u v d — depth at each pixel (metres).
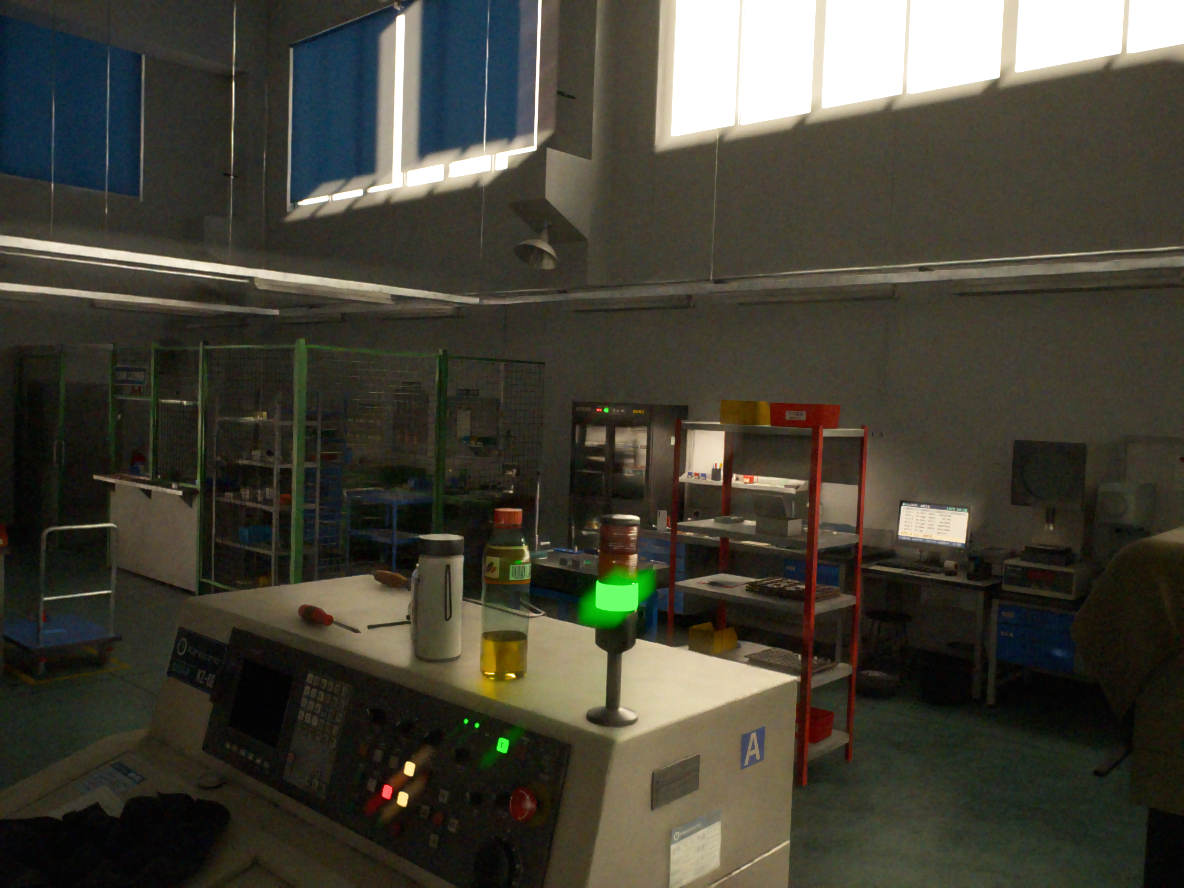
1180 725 3.054
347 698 1.511
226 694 1.718
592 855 1.172
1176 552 3.036
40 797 1.682
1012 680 6.764
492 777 1.287
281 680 1.628
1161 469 6.193
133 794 1.641
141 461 12.477
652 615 5.932
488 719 1.316
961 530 6.838
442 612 1.509
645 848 1.246
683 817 1.303
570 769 1.221
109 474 9.807
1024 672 6.619
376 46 11.572
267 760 1.602
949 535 6.888
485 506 9.385
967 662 6.370
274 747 1.597
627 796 1.212
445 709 1.372
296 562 7.646
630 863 1.225
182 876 1.370
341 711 1.513
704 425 5.185
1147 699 3.113
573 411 8.834
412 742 1.398
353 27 11.868
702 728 1.323
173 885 1.355
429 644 1.511
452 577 1.513
